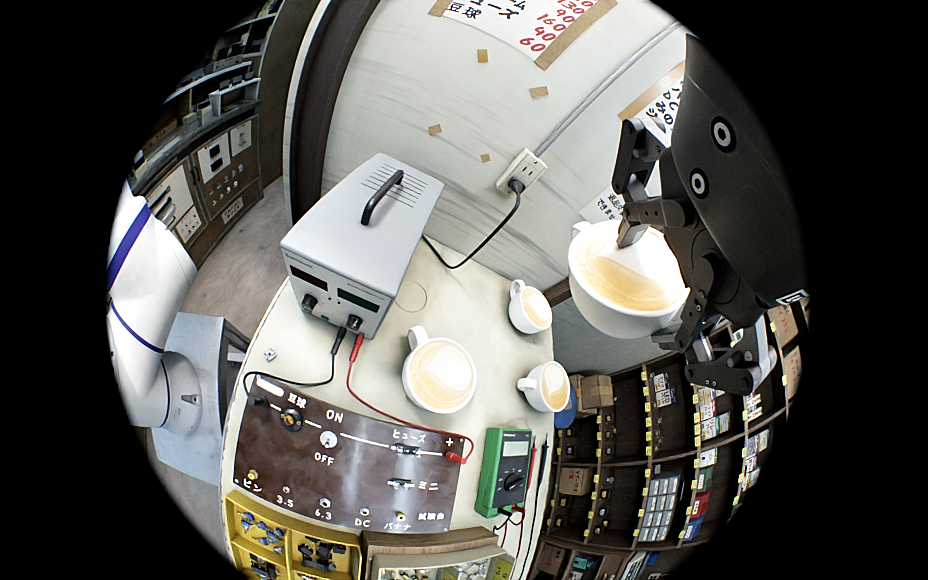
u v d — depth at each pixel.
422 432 0.238
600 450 0.905
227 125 0.318
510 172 0.298
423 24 0.116
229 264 0.708
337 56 0.143
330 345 0.266
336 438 0.182
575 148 0.256
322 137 0.264
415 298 0.380
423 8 0.088
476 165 0.321
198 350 0.205
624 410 1.096
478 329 0.421
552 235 0.415
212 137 0.273
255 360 0.192
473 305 0.444
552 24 0.089
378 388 0.275
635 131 0.054
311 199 0.403
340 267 0.167
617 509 0.629
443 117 0.255
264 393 0.158
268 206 0.970
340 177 0.359
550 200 0.349
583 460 1.059
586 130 0.224
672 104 0.108
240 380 0.166
